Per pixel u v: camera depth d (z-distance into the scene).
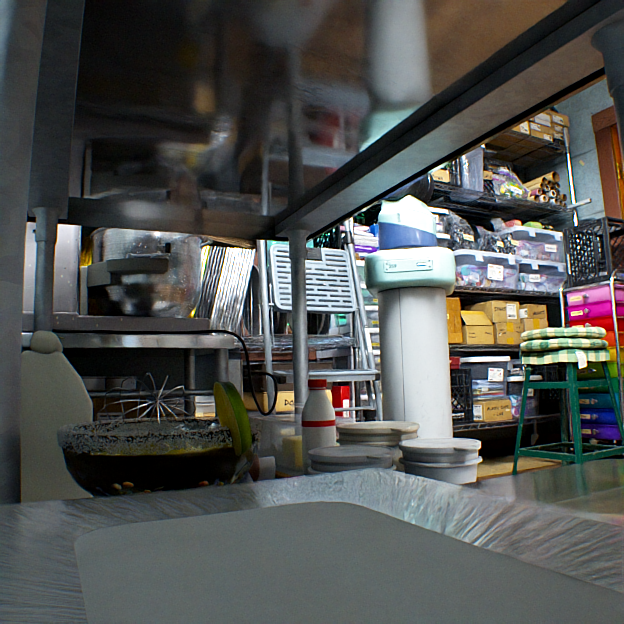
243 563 0.160
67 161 0.951
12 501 0.281
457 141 0.930
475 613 0.119
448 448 0.788
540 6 0.607
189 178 1.144
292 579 0.146
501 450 3.248
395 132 0.956
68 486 0.645
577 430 2.243
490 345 2.682
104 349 1.382
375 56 0.717
